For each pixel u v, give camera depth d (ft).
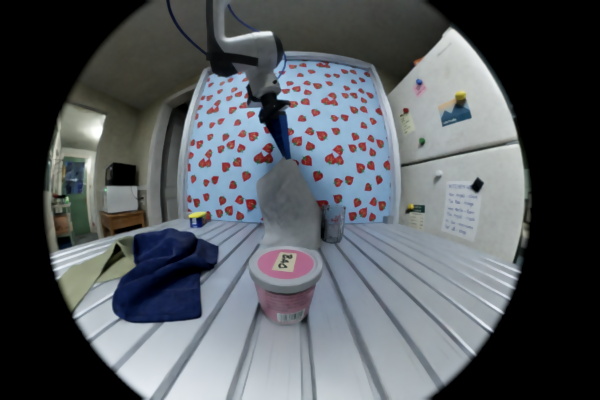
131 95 1.559
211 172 1.706
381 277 0.484
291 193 1.110
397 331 0.177
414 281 0.368
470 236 0.417
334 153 1.608
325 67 1.491
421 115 0.968
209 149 1.686
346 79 1.492
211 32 0.276
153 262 0.343
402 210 1.655
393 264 0.569
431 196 1.050
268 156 1.653
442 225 0.840
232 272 0.585
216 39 0.337
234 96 1.609
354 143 1.581
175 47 1.005
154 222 2.817
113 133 1.637
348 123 1.563
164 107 2.502
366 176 1.604
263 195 1.115
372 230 1.304
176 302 0.279
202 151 1.693
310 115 1.585
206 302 0.344
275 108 0.885
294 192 1.110
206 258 0.625
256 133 1.639
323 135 1.598
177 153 3.945
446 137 0.674
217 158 1.688
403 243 0.831
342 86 1.512
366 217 1.641
